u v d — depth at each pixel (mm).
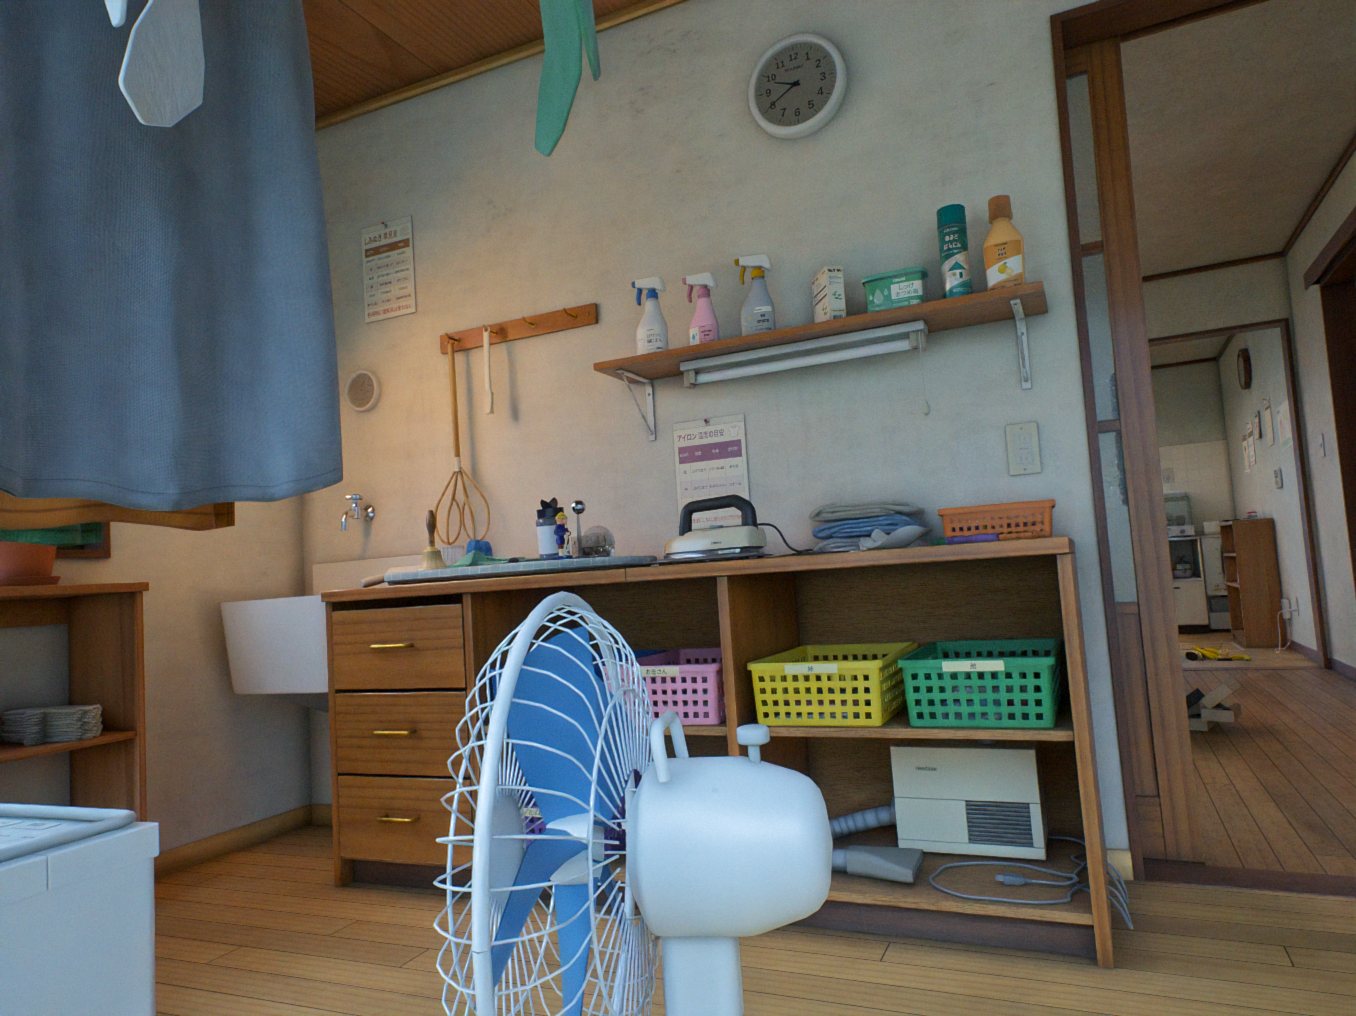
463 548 2798
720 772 589
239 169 910
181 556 2666
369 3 2520
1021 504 1929
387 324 2956
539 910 2046
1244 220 4668
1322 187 4301
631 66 2612
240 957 1902
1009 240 2031
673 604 2481
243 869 2536
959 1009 1476
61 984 867
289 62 950
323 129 3102
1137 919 1793
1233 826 2347
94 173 765
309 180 952
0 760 1964
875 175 2305
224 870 2540
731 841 554
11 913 834
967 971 1609
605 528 2423
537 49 2731
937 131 2245
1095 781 1734
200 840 2641
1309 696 4218
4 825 998
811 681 1847
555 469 2670
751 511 1990
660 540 2519
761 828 558
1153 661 2130
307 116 963
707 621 2437
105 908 908
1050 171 2134
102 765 2282
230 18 914
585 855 599
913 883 1810
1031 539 1649
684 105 2537
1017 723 1686
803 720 1854
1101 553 2051
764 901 555
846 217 2332
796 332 2157
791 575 2315
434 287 2881
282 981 1765
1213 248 5069
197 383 838
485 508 2769
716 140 2492
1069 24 2145
